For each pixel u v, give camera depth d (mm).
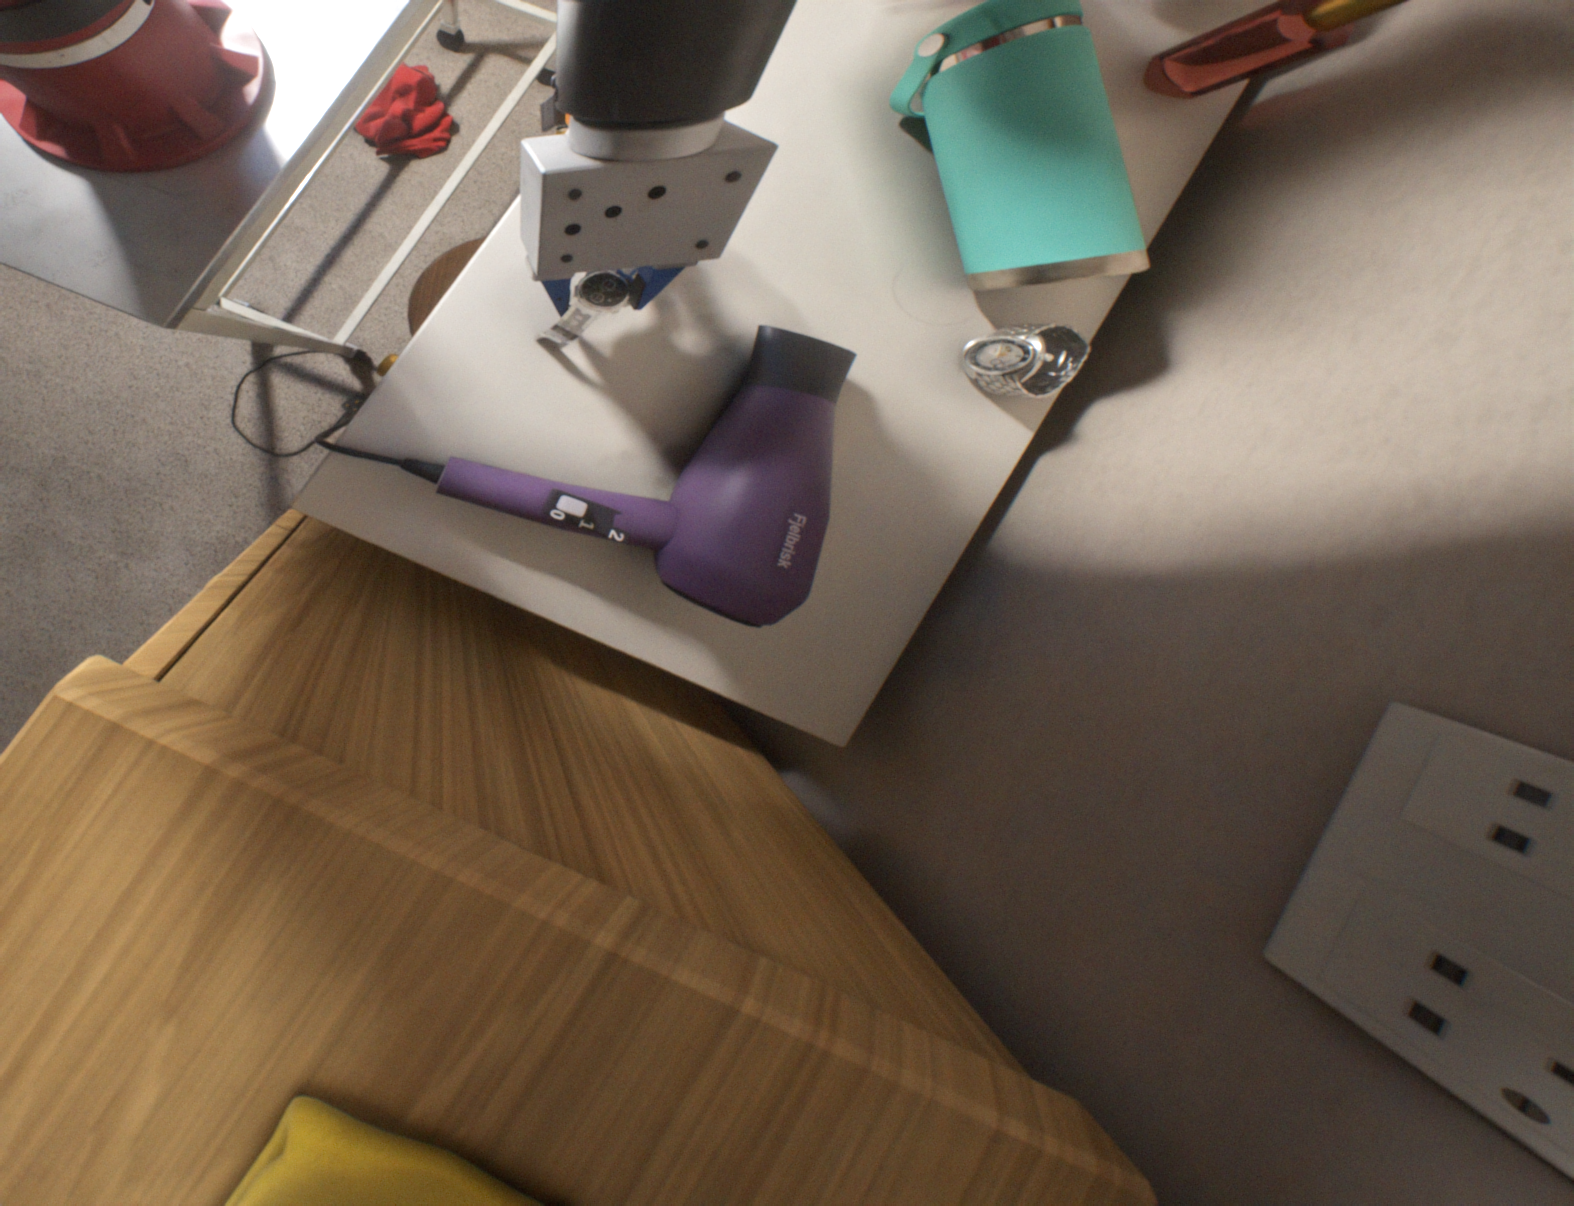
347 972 168
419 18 387
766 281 344
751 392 304
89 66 270
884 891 276
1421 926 161
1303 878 181
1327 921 173
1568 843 151
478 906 170
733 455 279
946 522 327
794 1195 161
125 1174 162
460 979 168
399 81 1061
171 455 1068
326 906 170
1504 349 217
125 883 171
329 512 329
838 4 365
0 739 1011
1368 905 169
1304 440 249
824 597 323
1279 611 224
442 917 170
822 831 295
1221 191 350
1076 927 218
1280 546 235
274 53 352
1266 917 186
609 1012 167
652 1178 162
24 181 343
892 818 292
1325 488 234
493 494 291
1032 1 274
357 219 1121
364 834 173
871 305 342
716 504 266
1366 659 200
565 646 396
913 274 344
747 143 198
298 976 168
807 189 351
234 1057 165
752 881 234
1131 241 271
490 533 327
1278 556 234
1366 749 186
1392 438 227
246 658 242
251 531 1052
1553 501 188
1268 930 184
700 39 149
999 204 297
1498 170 250
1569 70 251
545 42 1164
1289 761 201
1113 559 281
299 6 356
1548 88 253
